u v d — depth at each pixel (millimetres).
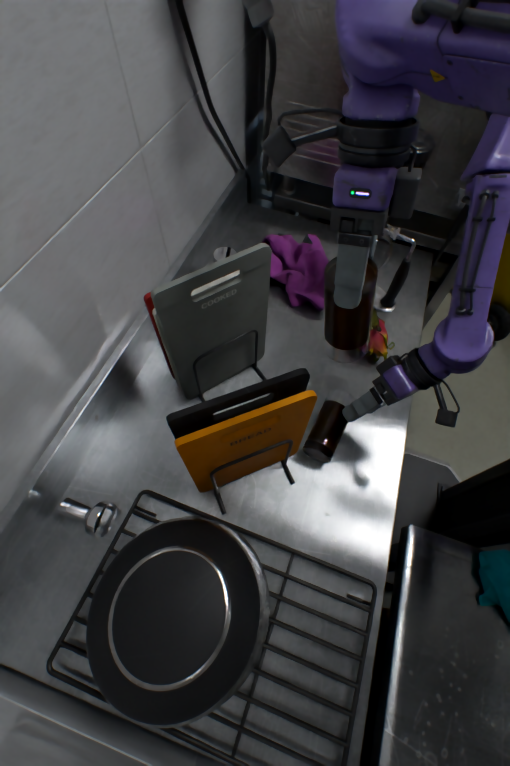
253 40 881
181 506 637
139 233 671
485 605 607
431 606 605
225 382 793
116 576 483
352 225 324
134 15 501
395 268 1014
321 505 674
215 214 926
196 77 693
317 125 912
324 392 797
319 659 558
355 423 764
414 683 552
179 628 446
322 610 591
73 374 612
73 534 622
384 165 301
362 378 822
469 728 530
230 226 1056
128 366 735
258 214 1093
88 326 611
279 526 651
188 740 486
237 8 761
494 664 570
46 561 599
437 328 535
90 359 645
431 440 1677
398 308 938
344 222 325
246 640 467
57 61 413
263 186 1328
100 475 675
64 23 407
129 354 724
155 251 744
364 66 253
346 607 595
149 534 524
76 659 538
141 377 785
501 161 452
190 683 425
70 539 618
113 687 431
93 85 471
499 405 1798
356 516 669
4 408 493
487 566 622
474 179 475
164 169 685
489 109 239
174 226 787
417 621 593
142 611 452
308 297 884
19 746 392
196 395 762
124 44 499
